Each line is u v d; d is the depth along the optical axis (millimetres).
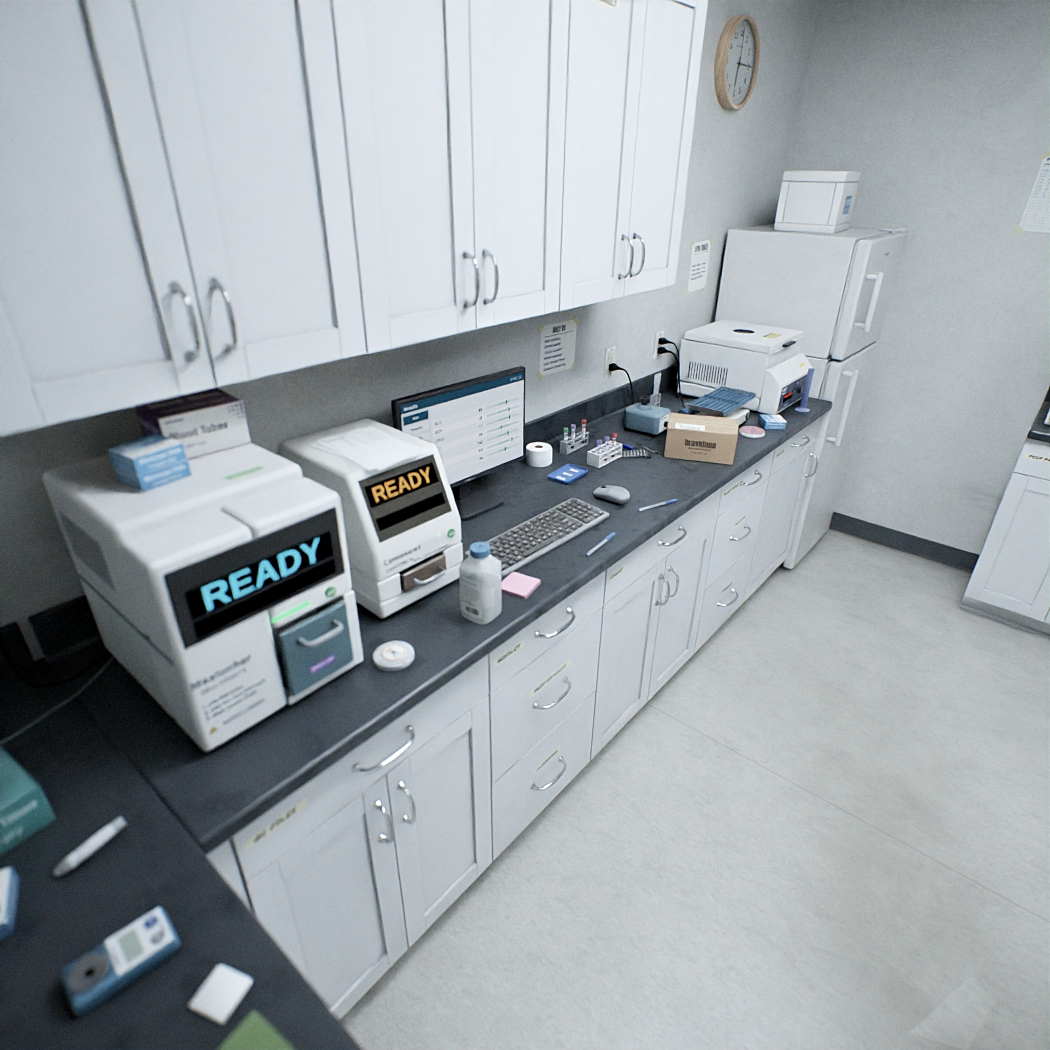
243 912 869
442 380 1905
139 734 1136
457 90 1248
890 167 2980
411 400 1635
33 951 822
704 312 3036
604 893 1841
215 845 980
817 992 1627
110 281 921
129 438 1305
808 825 2042
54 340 893
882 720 2439
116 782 1048
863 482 3552
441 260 1359
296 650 1142
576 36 1438
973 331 2998
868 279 2686
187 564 950
